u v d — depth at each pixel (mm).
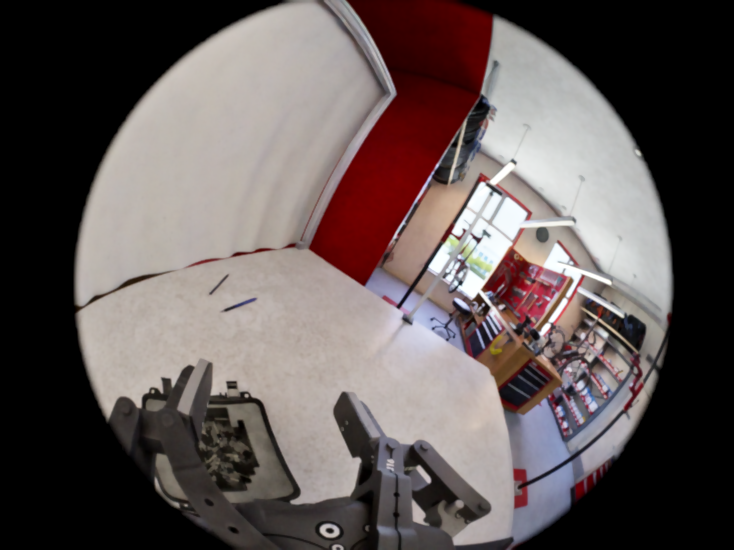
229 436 164
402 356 618
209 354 269
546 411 2110
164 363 172
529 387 1578
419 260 3993
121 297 135
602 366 1494
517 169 2471
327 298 693
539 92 475
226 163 340
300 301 594
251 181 462
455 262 2907
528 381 1574
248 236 615
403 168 1051
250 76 162
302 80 290
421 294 4117
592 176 813
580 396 1619
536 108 743
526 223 2582
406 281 4194
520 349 1515
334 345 510
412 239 3920
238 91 179
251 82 183
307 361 415
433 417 427
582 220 1809
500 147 2195
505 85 737
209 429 149
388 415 383
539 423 1688
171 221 266
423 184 1044
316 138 572
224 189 395
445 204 3495
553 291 1912
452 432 395
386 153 1050
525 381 1565
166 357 184
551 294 1953
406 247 4008
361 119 677
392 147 1025
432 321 3142
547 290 2089
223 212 440
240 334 361
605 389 998
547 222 1855
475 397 581
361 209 1213
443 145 921
